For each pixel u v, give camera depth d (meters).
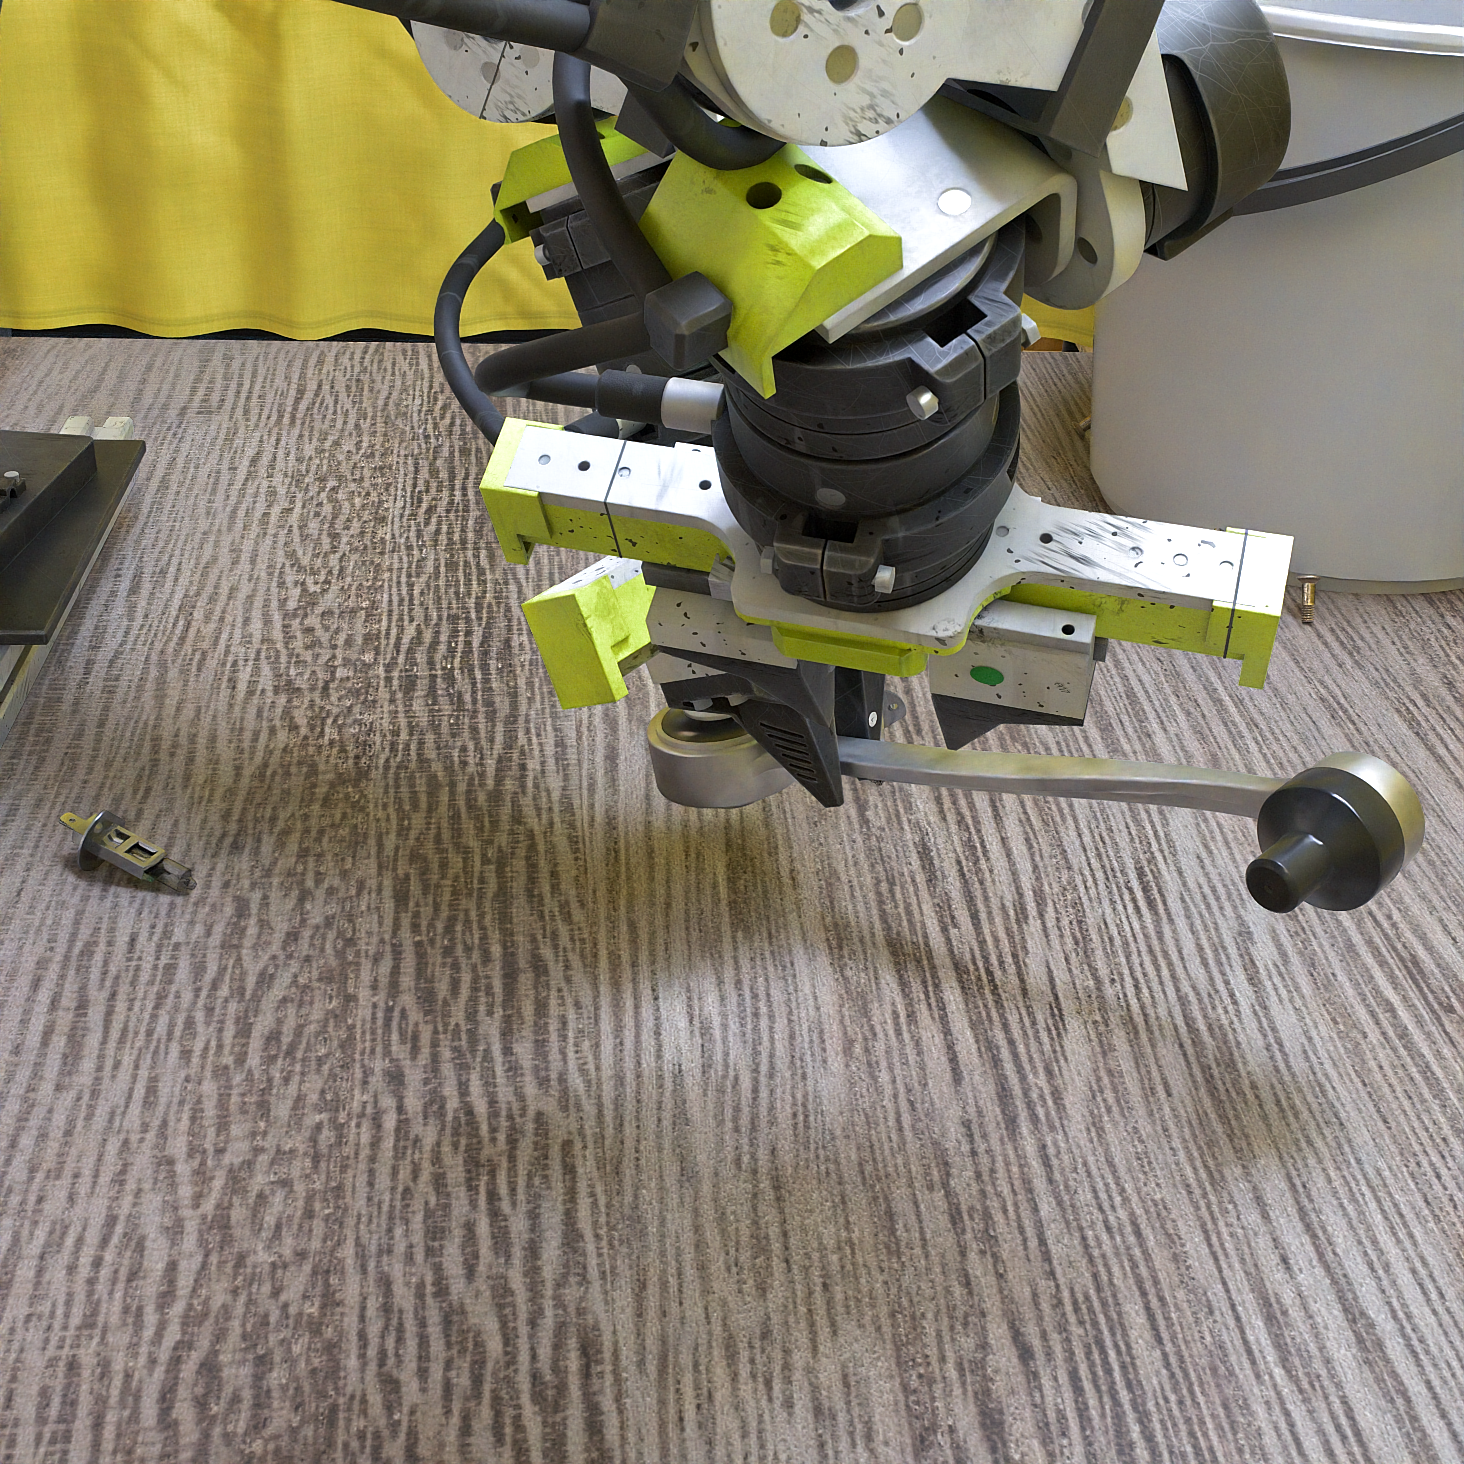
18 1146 0.566
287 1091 0.589
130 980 0.632
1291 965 0.658
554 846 0.704
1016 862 0.704
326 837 0.705
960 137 0.384
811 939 0.662
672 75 0.313
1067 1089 0.601
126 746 0.753
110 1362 0.501
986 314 0.374
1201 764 0.766
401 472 0.980
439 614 0.853
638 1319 0.518
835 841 0.712
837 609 0.455
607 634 0.557
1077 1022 0.629
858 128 0.341
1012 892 0.689
